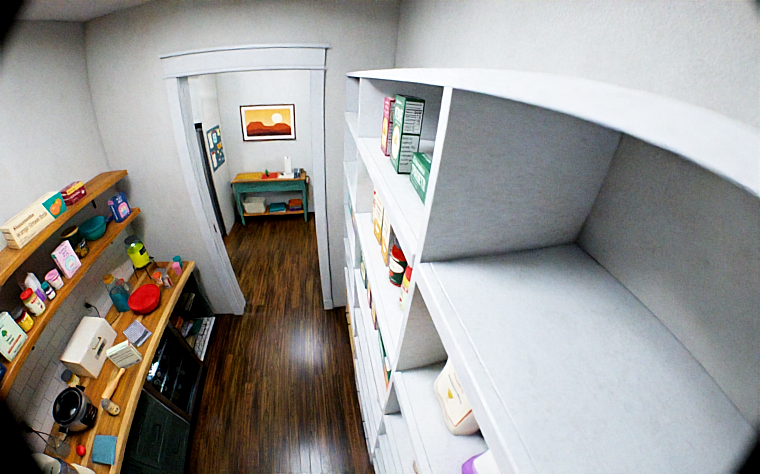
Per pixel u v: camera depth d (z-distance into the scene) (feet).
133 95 4.077
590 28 1.139
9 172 1.710
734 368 0.469
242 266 10.500
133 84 3.955
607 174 1.237
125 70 3.716
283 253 11.630
